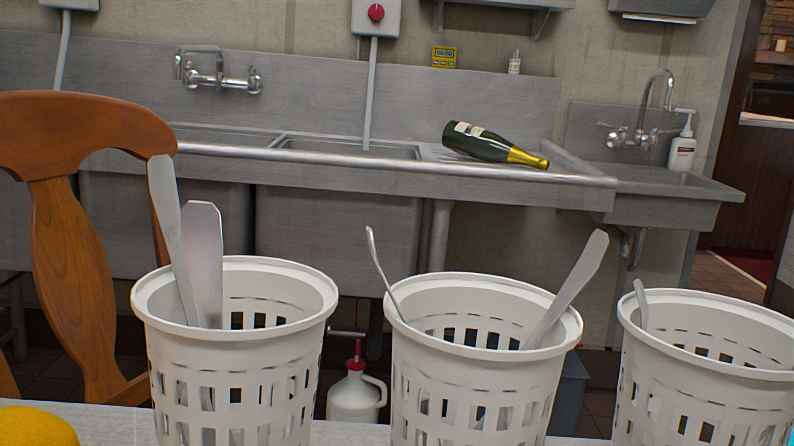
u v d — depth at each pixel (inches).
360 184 58.50
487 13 80.45
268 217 61.30
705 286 144.49
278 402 13.47
